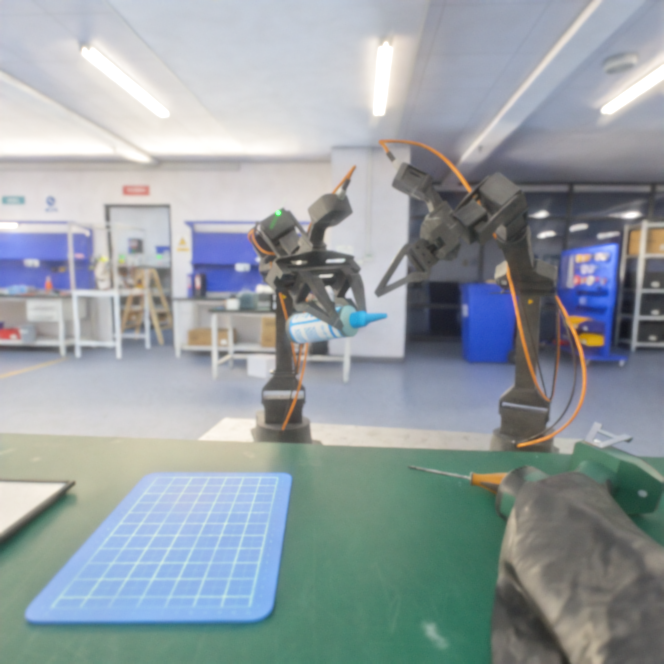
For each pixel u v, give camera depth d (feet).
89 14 9.147
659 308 23.294
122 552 1.613
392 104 13.697
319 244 2.102
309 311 2.005
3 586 1.443
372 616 1.337
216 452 2.555
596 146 17.725
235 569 1.529
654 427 11.262
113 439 2.733
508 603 1.376
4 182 21.635
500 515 1.760
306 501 2.014
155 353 20.768
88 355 20.035
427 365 18.809
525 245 2.323
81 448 2.586
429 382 15.765
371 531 1.784
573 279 21.762
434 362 19.495
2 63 11.351
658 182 23.893
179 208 21.251
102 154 19.925
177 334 19.492
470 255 31.485
